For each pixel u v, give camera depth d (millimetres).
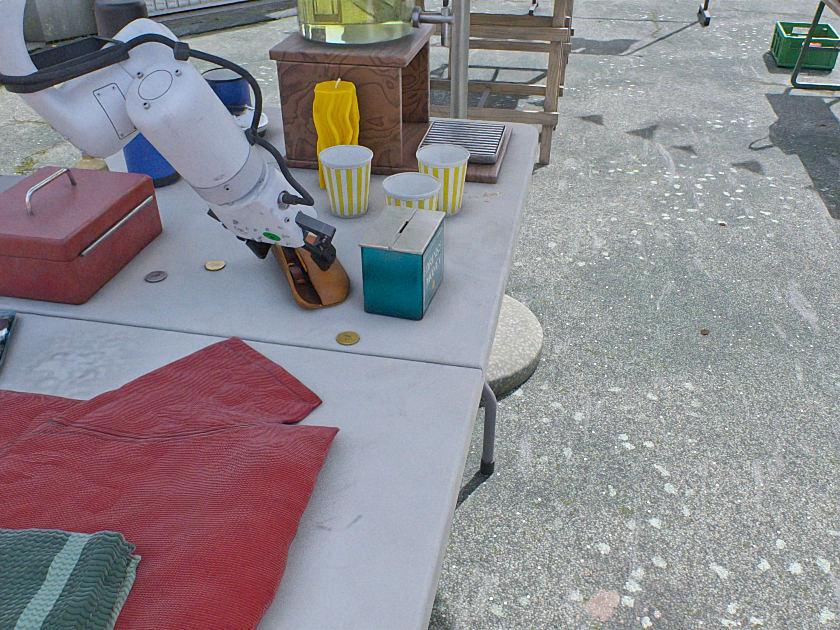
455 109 1707
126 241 959
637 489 1640
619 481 1660
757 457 1720
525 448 1747
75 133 692
